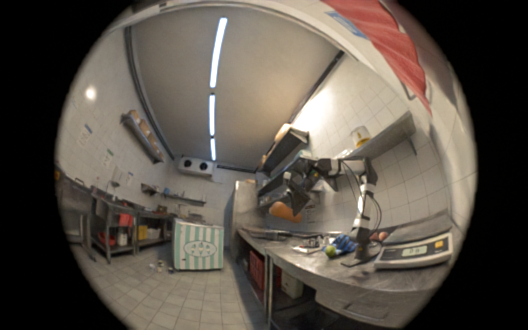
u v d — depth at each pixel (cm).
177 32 63.9
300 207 41.3
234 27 82.3
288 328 29.4
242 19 72.0
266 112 233.5
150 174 234.8
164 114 209.6
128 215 88.8
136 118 123.1
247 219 265.1
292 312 48.6
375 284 11.3
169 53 91.3
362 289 12.7
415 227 17.7
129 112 106.7
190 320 28.4
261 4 34.5
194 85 162.5
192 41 87.8
